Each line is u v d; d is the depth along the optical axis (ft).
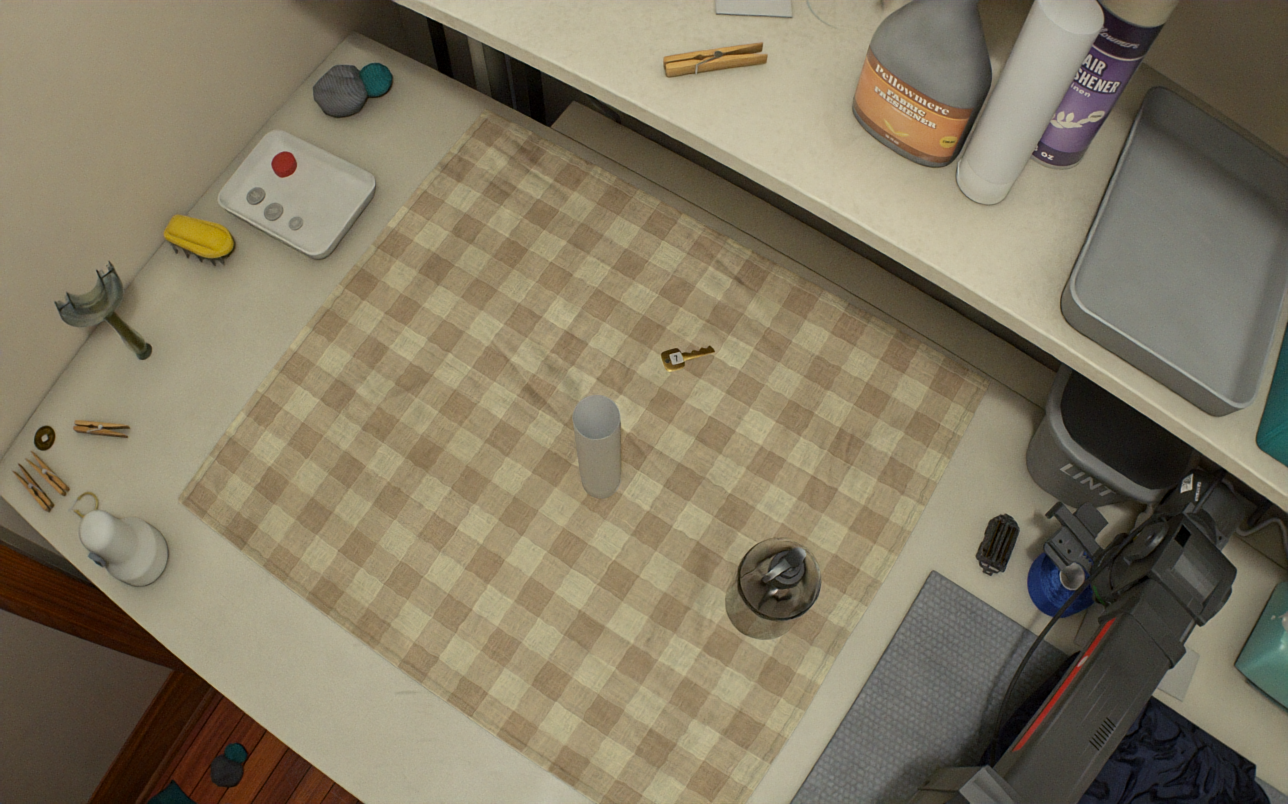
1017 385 3.644
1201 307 2.145
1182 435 2.095
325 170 3.903
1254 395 1.961
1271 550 3.436
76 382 3.609
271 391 3.599
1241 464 2.034
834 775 3.168
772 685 3.284
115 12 2.904
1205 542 2.187
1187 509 2.370
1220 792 2.920
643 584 3.391
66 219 3.235
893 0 2.428
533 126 3.982
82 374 3.620
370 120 3.994
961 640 3.314
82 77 2.938
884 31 2.016
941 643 3.311
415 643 3.314
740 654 3.317
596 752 3.207
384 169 3.914
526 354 3.654
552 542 3.434
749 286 3.754
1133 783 2.962
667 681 3.286
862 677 3.297
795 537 3.447
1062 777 1.938
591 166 3.917
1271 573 3.406
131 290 3.739
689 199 3.876
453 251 3.790
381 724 3.227
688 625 3.347
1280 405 1.973
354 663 3.292
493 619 3.345
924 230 2.202
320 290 3.738
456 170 3.909
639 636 3.333
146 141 3.411
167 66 3.287
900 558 3.430
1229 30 2.135
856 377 3.642
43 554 3.879
